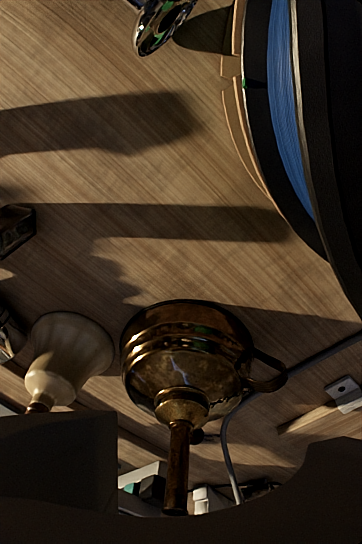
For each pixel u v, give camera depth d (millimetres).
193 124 163
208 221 193
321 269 204
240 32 88
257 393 270
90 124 167
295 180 99
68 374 215
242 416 300
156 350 202
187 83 152
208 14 134
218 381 203
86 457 80
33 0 131
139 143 171
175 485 155
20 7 133
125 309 237
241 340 221
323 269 204
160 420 202
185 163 175
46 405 201
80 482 76
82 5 134
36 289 234
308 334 236
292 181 105
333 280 208
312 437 295
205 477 383
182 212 191
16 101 162
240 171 175
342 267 59
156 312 223
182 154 172
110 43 144
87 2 133
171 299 228
